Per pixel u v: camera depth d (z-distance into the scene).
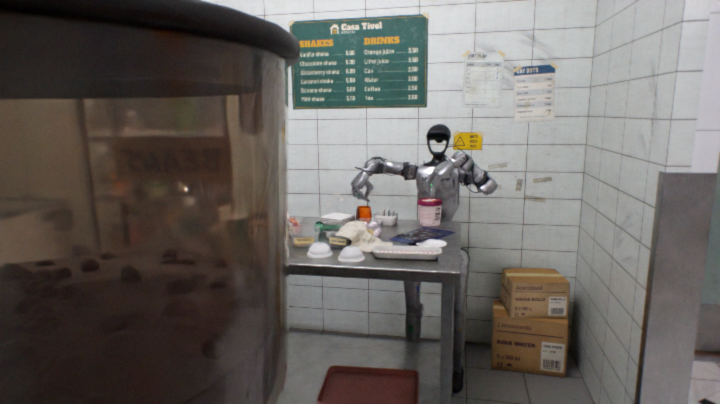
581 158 2.621
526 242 2.767
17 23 0.076
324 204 2.971
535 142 2.653
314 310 3.125
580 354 2.607
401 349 2.338
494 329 2.600
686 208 1.605
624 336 1.938
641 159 1.806
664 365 1.718
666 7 1.625
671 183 1.600
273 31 0.111
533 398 2.373
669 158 1.589
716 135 1.549
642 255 1.772
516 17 2.553
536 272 2.665
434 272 1.566
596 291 2.338
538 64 2.575
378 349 2.341
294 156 2.951
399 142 2.804
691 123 1.556
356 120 2.831
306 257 1.735
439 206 2.165
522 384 2.494
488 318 2.899
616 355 2.028
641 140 1.812
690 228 1.615
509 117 2.655
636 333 1.811
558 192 2.679
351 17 2.724
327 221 2.232
